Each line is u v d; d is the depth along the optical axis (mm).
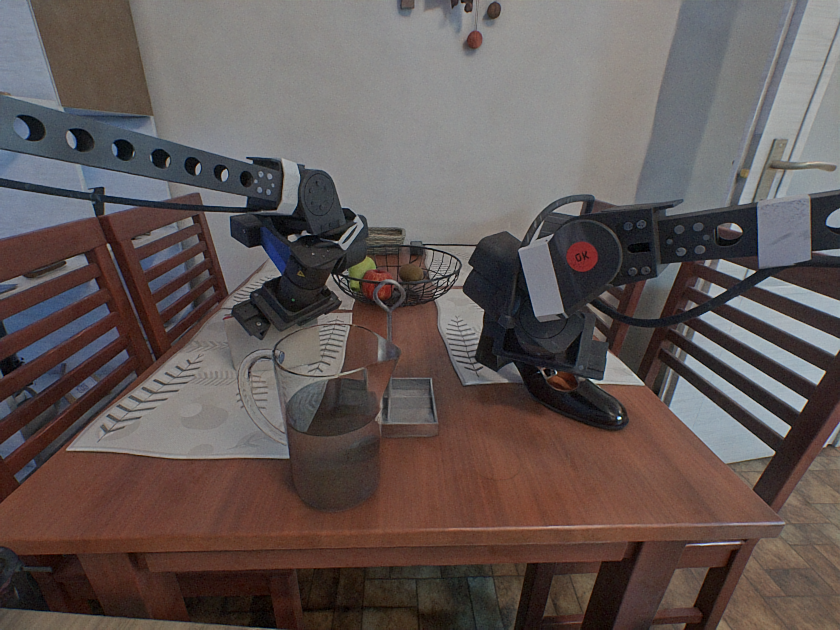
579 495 420
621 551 435
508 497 416
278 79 1247
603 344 458
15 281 853
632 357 1712
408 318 831
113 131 295
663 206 272
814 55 894
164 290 960
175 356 663
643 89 1297
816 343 1289
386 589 1030
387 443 487
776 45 895
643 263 287
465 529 382
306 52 1221
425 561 430
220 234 1435
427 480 435
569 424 527
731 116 1340
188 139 1306
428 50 1231
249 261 1479
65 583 639
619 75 1278
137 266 863
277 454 462
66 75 922
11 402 797
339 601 1001
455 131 1327
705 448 490
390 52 1230
